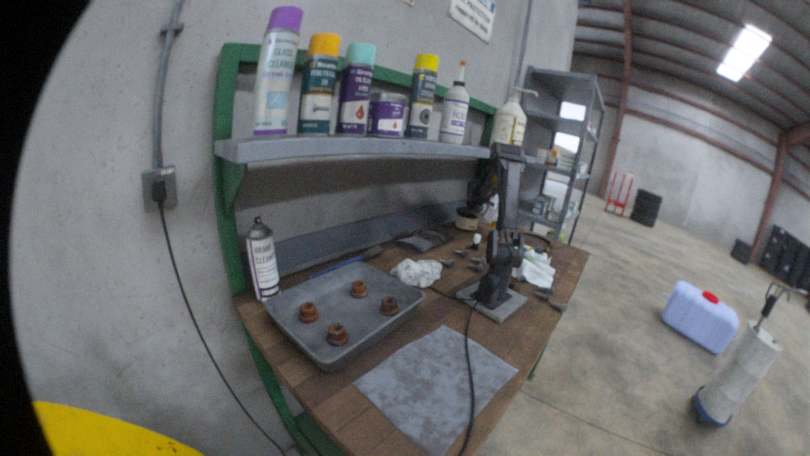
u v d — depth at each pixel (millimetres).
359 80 437
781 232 6442
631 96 10145
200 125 370
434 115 1012
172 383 430
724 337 1836
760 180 7244
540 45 1526
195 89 319
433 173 1158
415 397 427
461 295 722
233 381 629
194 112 344
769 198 7027
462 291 738
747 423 1080
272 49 276
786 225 6650
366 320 581
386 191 969
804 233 5837
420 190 1130
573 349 1948
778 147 5886
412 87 601
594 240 4878
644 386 1601
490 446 1165
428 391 444
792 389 1230
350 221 879
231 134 416
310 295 599
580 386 1598
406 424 375
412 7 668
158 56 197
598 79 10749
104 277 236
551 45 1676
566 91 1756
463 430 382
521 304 732
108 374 230
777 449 697
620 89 10326
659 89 9067
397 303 623
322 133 426
